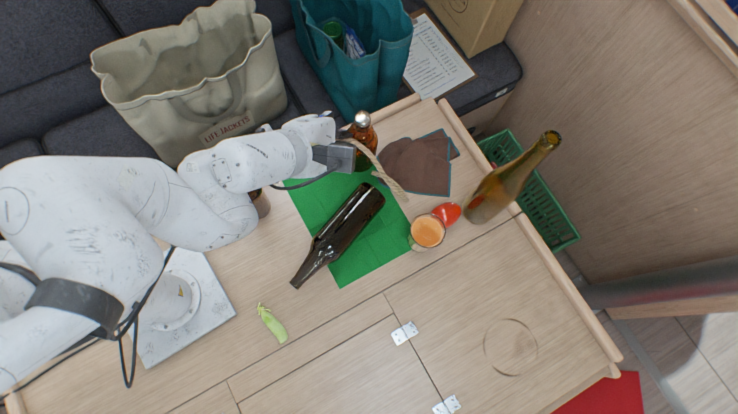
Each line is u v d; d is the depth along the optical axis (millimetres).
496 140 1620
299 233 910
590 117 1241
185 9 1153
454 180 961
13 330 283
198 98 995
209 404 806
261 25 1029
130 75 1062
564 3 1138
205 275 859
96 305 310
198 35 1071
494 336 866
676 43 928
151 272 357
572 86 1247
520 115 1528
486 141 1546
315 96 1304
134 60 1031
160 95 910
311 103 1299
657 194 1157
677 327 1609
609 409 1510
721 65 870
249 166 529
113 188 368
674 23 913
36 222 315
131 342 832
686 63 929
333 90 1223
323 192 938
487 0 1172
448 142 979
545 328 875
